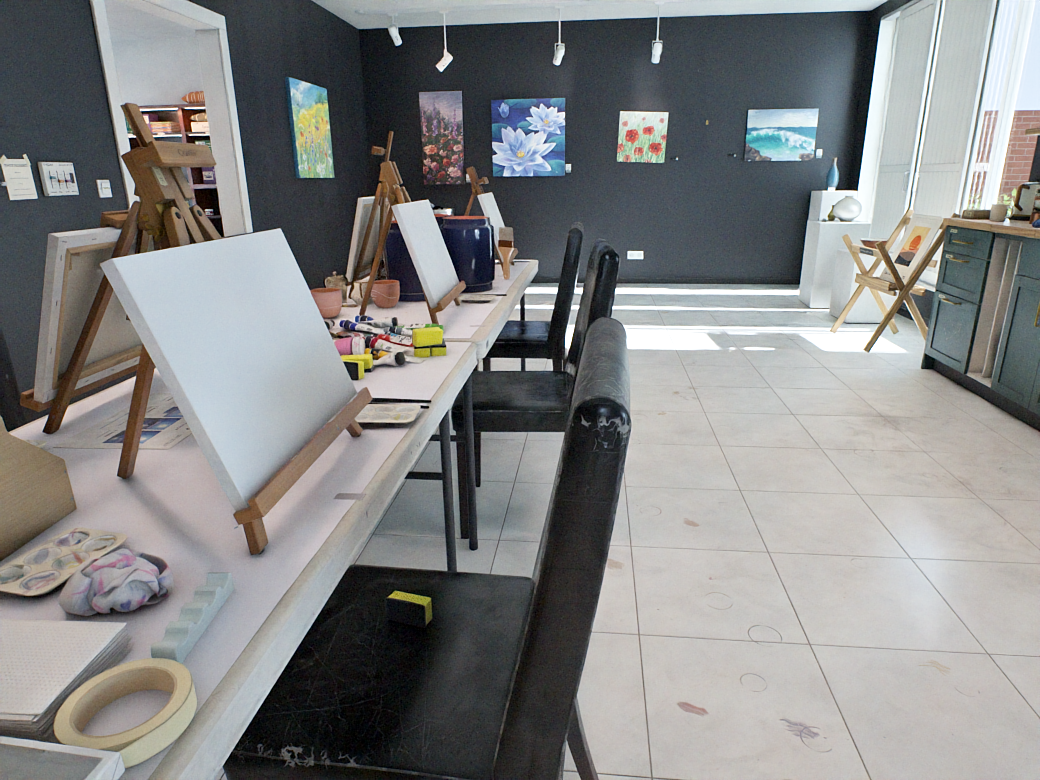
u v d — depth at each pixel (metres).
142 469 1.023
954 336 3.698
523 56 6.793
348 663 0.973
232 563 0.768
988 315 3.472
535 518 2.345
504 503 2.457
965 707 1.482
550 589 0.702
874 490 2.513
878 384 3.771
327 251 6.229
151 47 7.168
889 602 1.854
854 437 3.020
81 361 1.178
